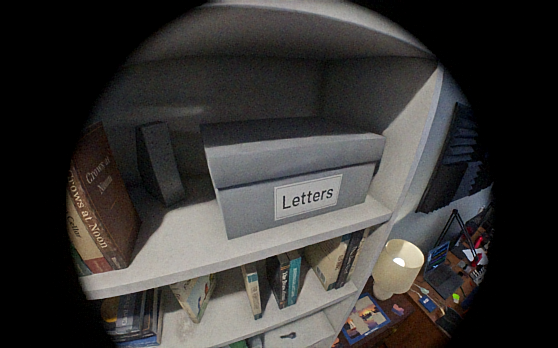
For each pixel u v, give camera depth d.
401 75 0.265
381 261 0.987
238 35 0.198
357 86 0.357
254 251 0.263
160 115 0.371
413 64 0.240
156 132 0.284
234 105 0.417
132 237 0.262
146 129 0.269
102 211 0.196
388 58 0.276
